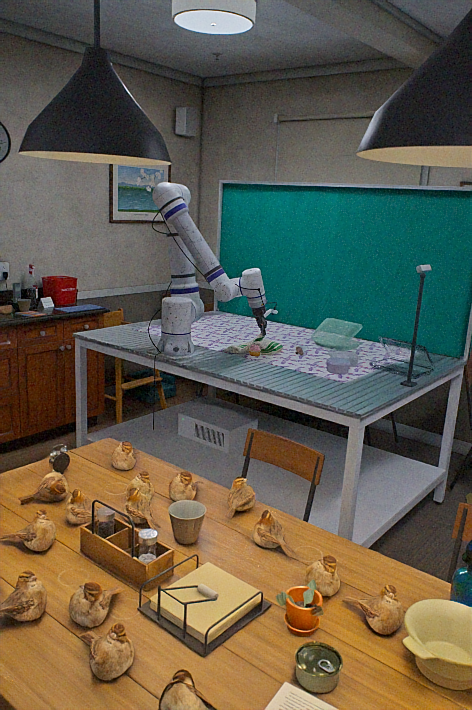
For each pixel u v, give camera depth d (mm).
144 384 4632
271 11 3349
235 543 1405
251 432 2173
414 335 2781
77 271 4656
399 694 993
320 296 3954
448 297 3430
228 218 4318
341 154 4544
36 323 3886
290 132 4790
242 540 1419
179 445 3655
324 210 3827
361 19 2980
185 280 3198
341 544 1426
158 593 1111
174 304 3038
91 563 1298
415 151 880
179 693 878
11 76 3944
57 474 1543
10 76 3939
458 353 3431
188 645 1070
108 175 4707
